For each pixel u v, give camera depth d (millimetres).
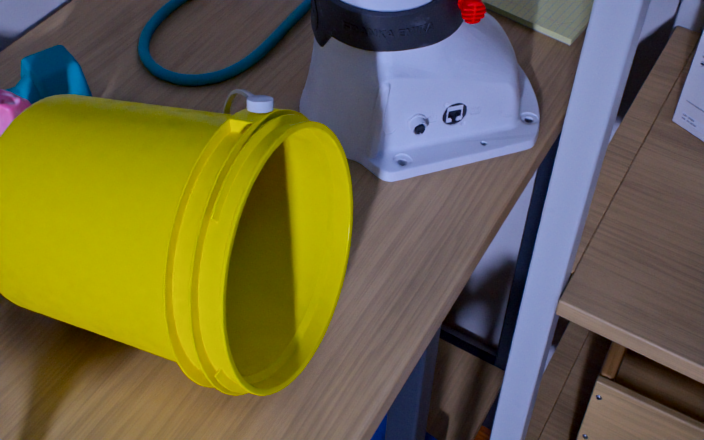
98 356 695
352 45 776
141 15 975
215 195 551
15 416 661
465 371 1522
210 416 665
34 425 656
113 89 895
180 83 898
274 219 708
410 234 786
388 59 781
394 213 802
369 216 798
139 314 583
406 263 765
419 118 817
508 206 826
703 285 802
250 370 635
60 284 608
